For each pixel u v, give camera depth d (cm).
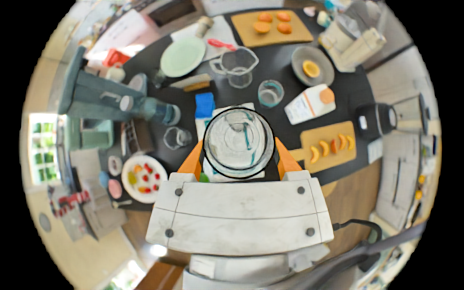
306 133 45.1
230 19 47.1
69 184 86.7
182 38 48.8
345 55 33.8
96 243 104.0
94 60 98.2
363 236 119.1
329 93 23.1
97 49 84.0
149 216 168.8
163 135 54.9
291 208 7.4
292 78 46.0
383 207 89.9
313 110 27.5
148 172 53.1
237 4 109.2
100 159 64.7
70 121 28.9
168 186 9.2
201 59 48.4
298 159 46.2
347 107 42.8
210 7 108.8
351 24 19.1
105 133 55.1
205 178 48.1
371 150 40.0
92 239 99.9
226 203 8.1
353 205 124.5
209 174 52.6
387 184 89.8
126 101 26.8
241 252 5.7
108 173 63.7
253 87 48.5
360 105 39.1
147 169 53.6
